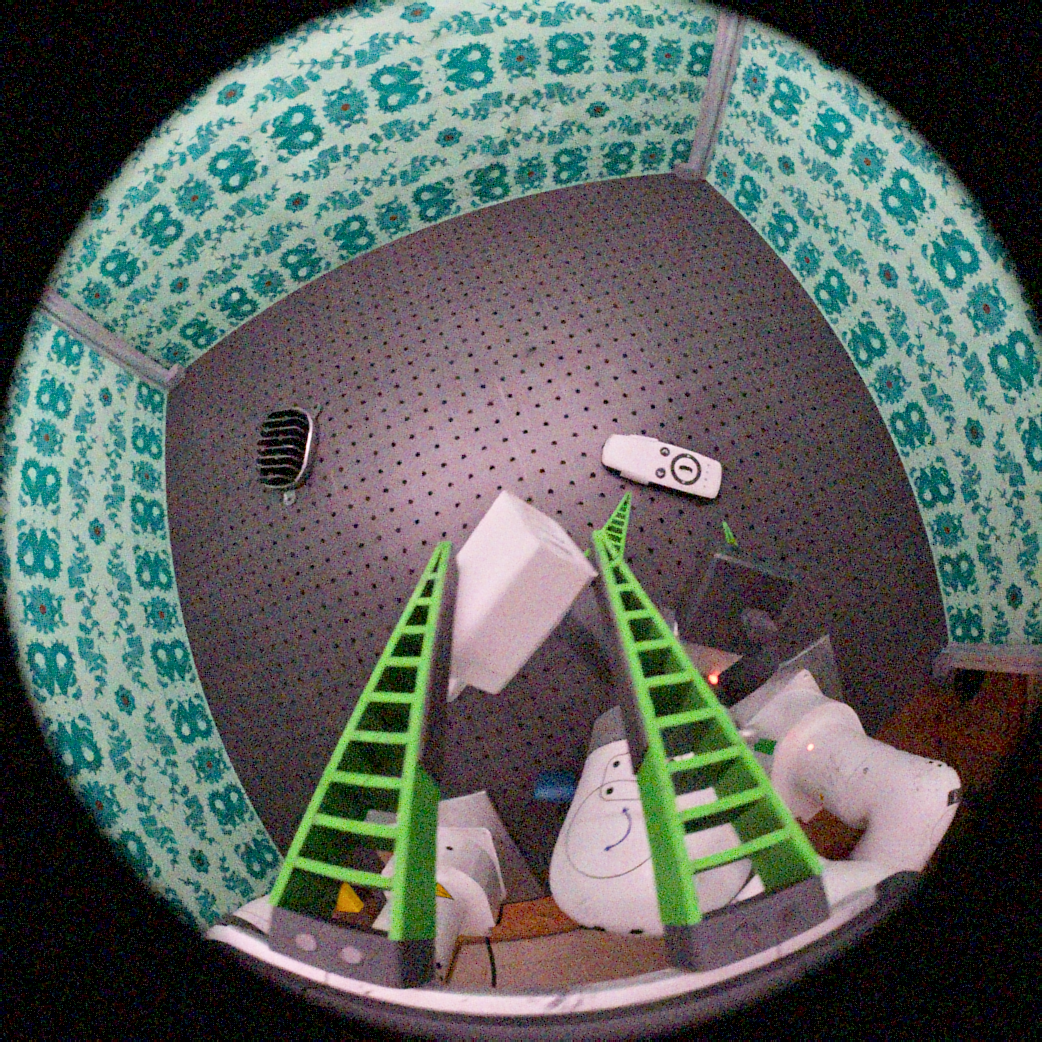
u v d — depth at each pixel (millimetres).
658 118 418
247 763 412
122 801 181
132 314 353
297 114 248
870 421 450
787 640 410
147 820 200
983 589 300
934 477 375
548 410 474
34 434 199
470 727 415
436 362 494
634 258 511
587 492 454
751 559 156
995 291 158
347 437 483
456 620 126
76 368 282
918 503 422
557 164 495
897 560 414
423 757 75
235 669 438
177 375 513
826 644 393
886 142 174
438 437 475
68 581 242
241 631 447
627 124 428
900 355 366
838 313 450
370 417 486
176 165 201
